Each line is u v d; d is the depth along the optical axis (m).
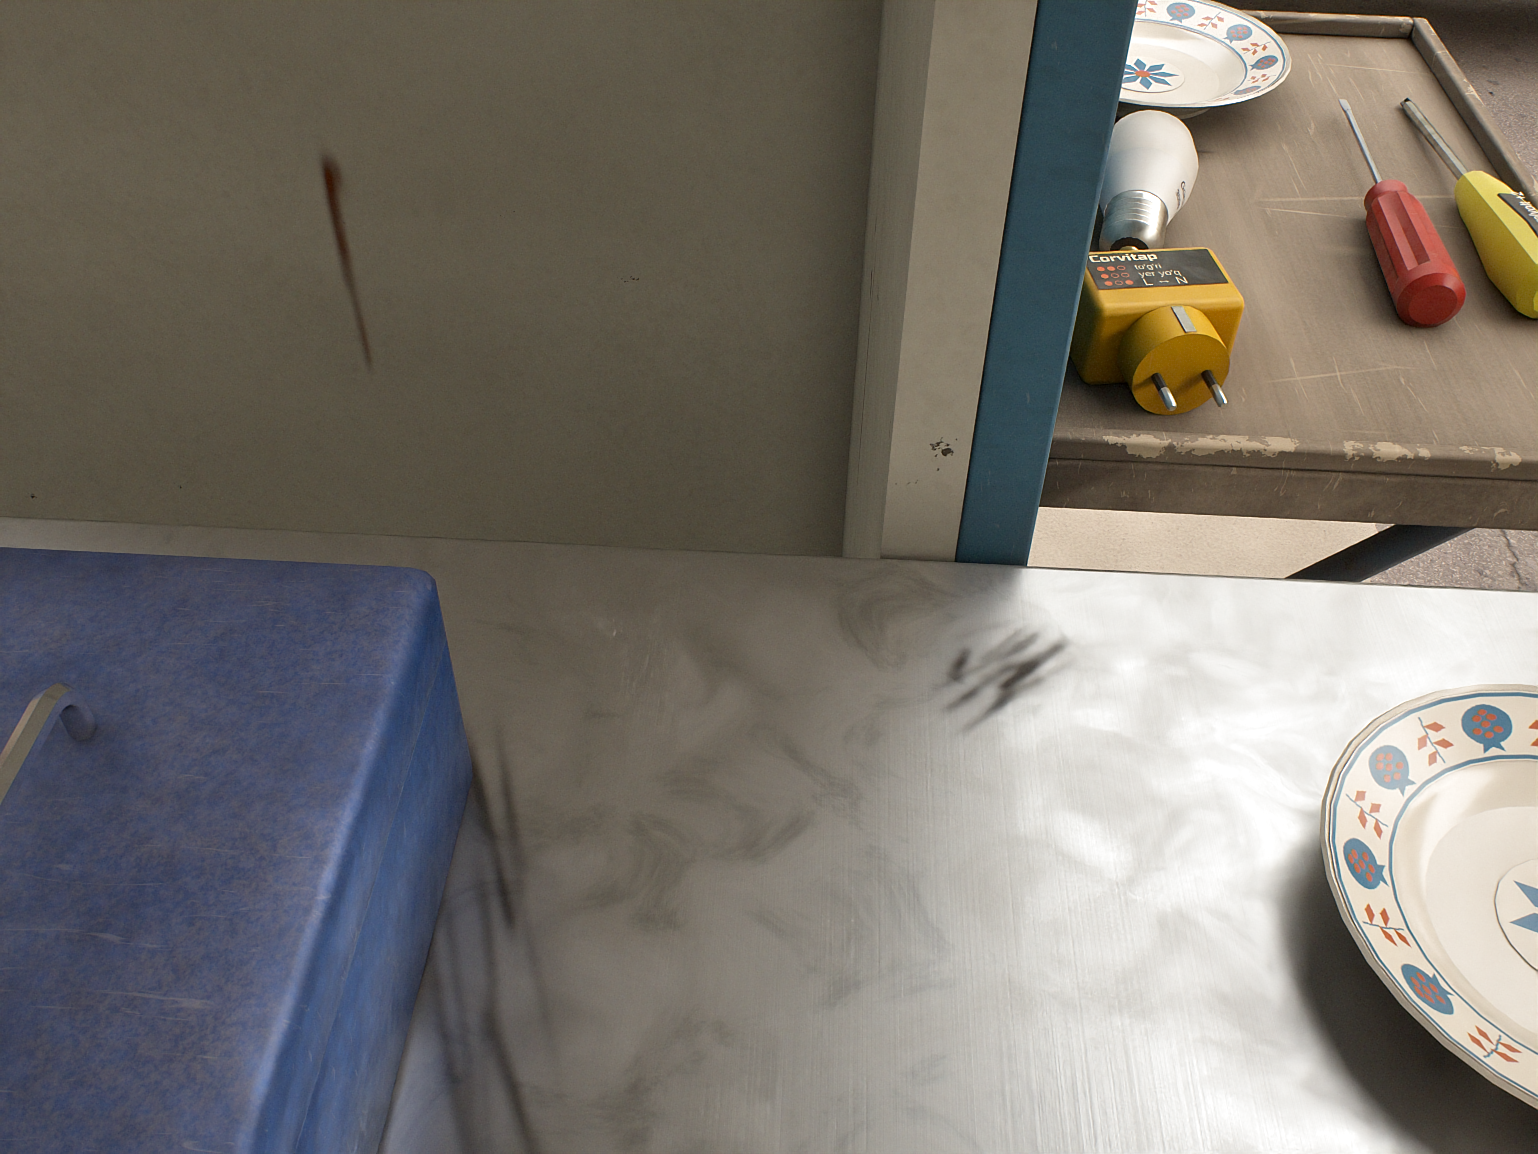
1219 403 0.512
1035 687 0.436
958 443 0.449
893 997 0.359
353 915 0.297
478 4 0.734
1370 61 0.767
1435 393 0.551
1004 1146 0.333
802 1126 0.335
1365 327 0.582
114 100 0.780
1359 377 0.557
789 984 0.361
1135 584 0.470
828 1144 0.332
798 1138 0.333
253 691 0.321
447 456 0.942
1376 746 0.396
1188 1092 0.343
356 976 0.301
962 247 0.401
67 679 0.323
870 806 0.402
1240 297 0.531
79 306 0.874
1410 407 0.544
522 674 0.435
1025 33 0.359
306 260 0.844
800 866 0.387
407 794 0.334
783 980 0.362
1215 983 0.365
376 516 0.982
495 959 0.364
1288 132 0.705
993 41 0.361
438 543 0.476
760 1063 0.346
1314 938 0.375
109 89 0.775
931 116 0.375
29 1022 0.263
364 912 0.305
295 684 0.323
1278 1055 0.351
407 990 0.343
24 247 0.846
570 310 0.860
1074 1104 0.340
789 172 0.791
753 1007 0.357
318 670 0.326
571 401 0.907
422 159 0.796
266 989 0.269
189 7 0.742
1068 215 0.393
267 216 0.825
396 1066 0.336
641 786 0.405
